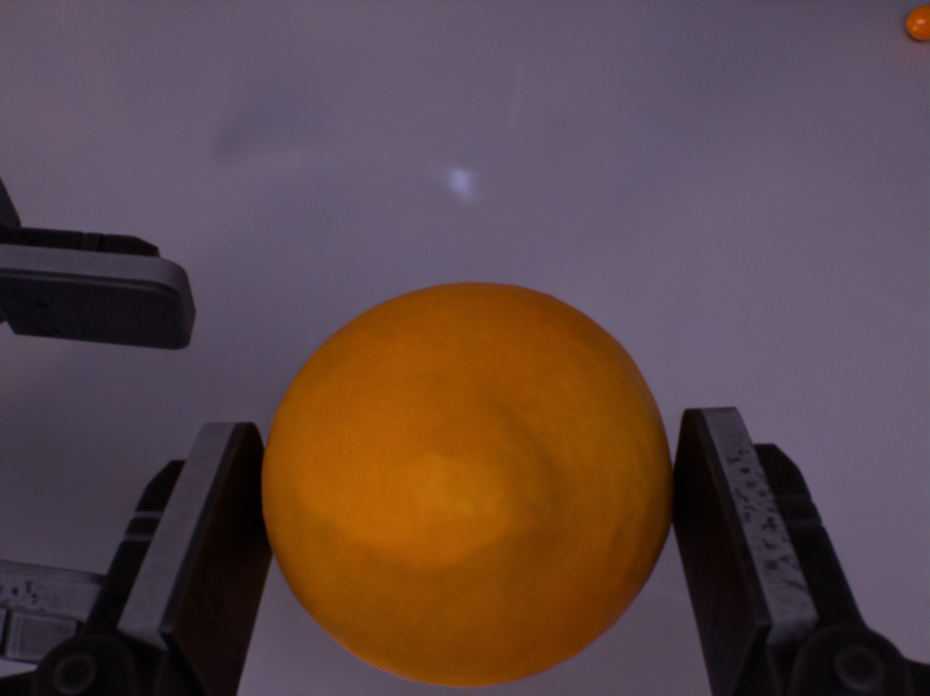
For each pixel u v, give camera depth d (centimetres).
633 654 25.2
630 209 35.2
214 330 33.5
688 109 38.5
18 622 9.5
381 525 7.6
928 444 28.0
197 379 32.3
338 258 35.0
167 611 7.5
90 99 43.4
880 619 24.8
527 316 9.1
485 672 8.6
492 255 34.4
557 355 8.7
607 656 25.2
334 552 8.1
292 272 34.8
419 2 45.1
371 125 39.5
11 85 45.5
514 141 38.0
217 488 9.0
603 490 8.2
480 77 40.8
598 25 42.6
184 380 32.3
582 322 9.7
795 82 39.2
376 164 38.0
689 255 33.6
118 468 30.4
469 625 7.9
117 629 7.8
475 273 34.0
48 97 44.1
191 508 8.8
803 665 6.4
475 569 7.5
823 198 34.8
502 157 37.5
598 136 37.8
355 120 39.8
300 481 8.5
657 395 30.2
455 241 35.0
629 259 33.7
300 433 8.7
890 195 34.7
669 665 24.9
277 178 38.1
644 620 25.8
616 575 8.5
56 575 9.6
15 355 33.8
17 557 28.5
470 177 37.0
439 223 35.6
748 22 42.2
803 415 29.2
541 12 43.7
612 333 31.8
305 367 9.6
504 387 8.2
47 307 12.6
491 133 38.5
